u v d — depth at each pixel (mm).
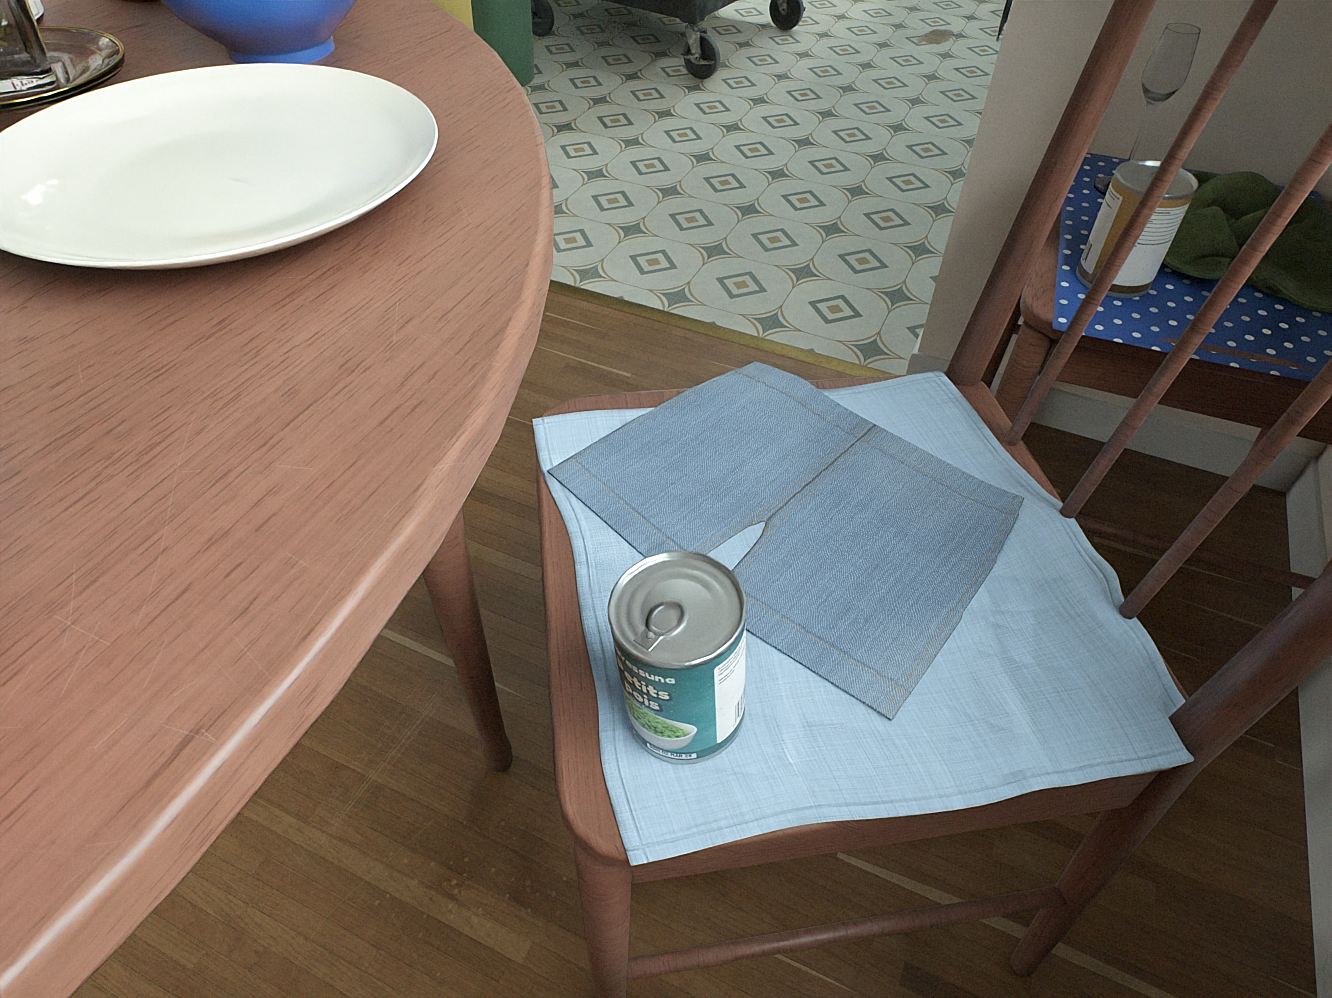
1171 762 507
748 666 562
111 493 260
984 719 537
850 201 1981
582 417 731
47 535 248
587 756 517
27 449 272
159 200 373
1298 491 1295
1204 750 512
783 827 487
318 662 224
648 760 515
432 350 312
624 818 490
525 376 1512
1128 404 1364
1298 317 854
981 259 1309
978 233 1285
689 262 1783
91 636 224
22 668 217
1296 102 1020
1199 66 1037
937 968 862
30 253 316
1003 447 714
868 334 1616
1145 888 919
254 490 261
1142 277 856
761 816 492
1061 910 725
